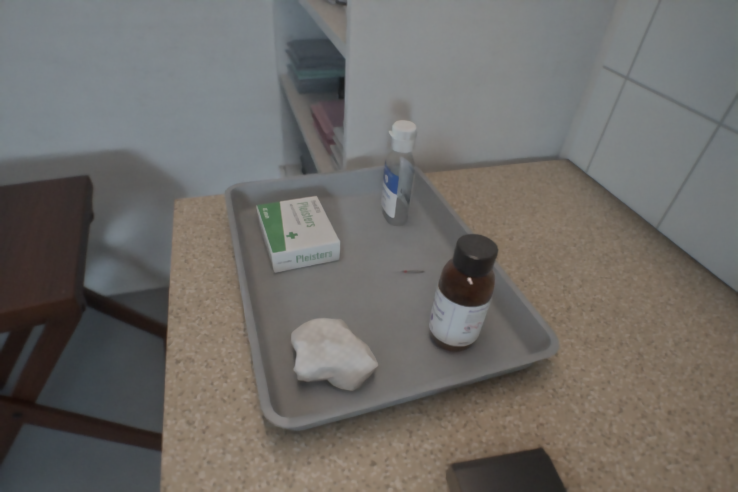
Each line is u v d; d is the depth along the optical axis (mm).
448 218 533
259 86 1337
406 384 383
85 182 1054
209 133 1386
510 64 617
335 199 595
